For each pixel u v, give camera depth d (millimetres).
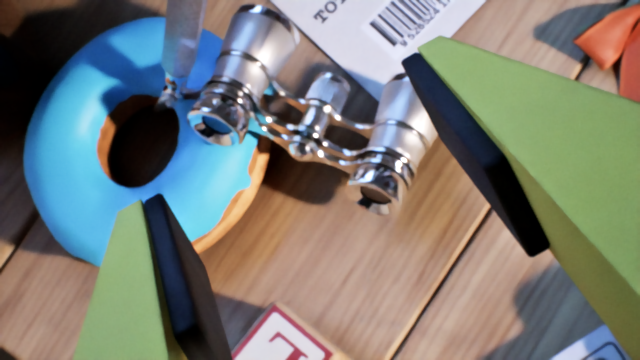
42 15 769
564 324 662
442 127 167
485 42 705
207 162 685
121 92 713
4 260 741
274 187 713
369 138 688
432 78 168
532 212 148
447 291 679
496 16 707
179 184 687
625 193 124
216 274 709
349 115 713
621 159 129
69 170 704
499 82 156
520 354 664
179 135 701
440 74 165
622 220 120
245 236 711
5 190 749
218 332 159
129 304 152
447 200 690
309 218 705
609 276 120
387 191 661
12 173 750
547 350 661
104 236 694
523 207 148
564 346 660
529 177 137
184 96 690
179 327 147
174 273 157
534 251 149
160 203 173
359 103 713
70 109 710
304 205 707
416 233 690
